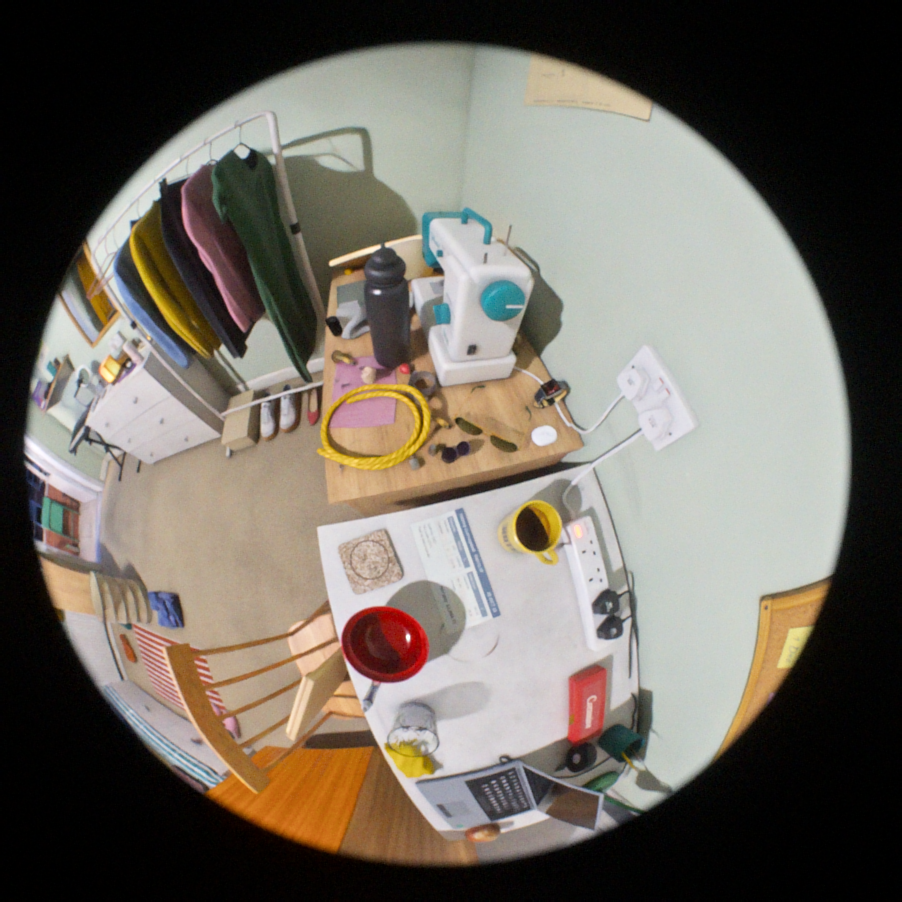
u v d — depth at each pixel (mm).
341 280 739
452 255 335
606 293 334
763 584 90
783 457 87
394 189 623
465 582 400
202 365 1038
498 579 404
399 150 450
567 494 467
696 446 240
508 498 462
